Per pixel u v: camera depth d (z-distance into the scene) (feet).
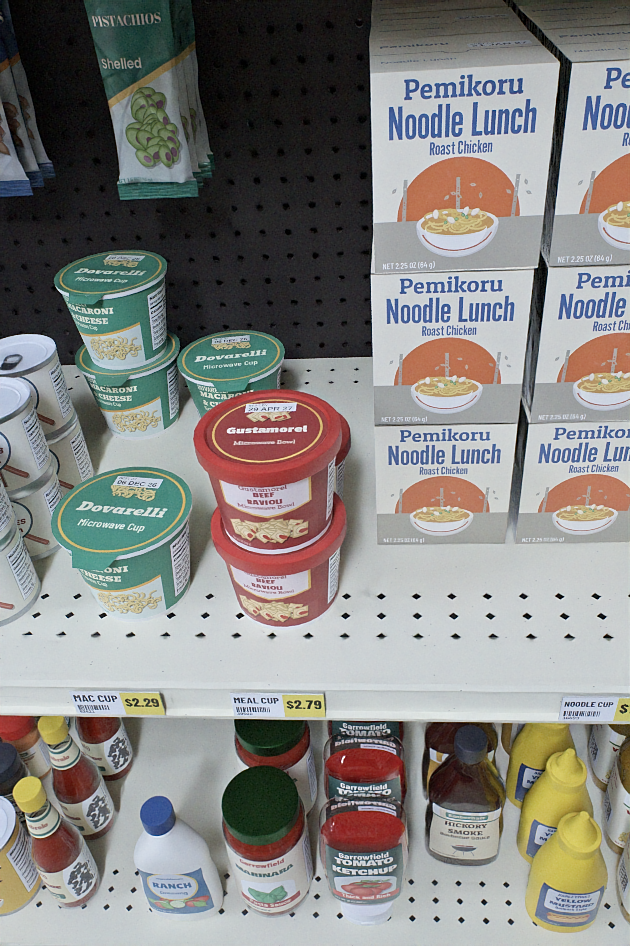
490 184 1.478
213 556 2.049
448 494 1.928
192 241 2.624
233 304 2.752
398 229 1.538
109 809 2.995
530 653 1.735
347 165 2.444
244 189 2.509
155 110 2.003
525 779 2.872
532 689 1.669
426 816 2.787
